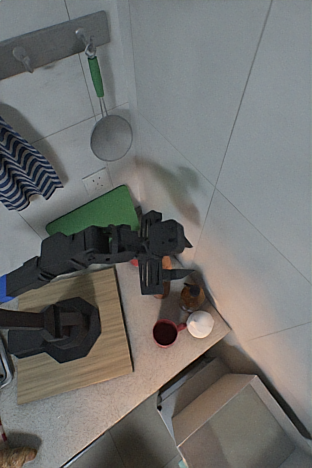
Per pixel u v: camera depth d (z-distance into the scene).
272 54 0.271
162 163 0.662
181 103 0.456
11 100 0.489
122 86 0.605
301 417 0.728
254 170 0.385
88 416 0.748
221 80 0.350
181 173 0.598
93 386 0.785
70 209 0.829
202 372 1.144
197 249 0.761
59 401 0.767
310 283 0.405
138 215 1.088
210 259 0.714
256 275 0.540
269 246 0.449
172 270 0.440
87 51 0.502
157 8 0.385
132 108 0.646
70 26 0.443
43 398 0.772
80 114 0.597
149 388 0.779
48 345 0.821
